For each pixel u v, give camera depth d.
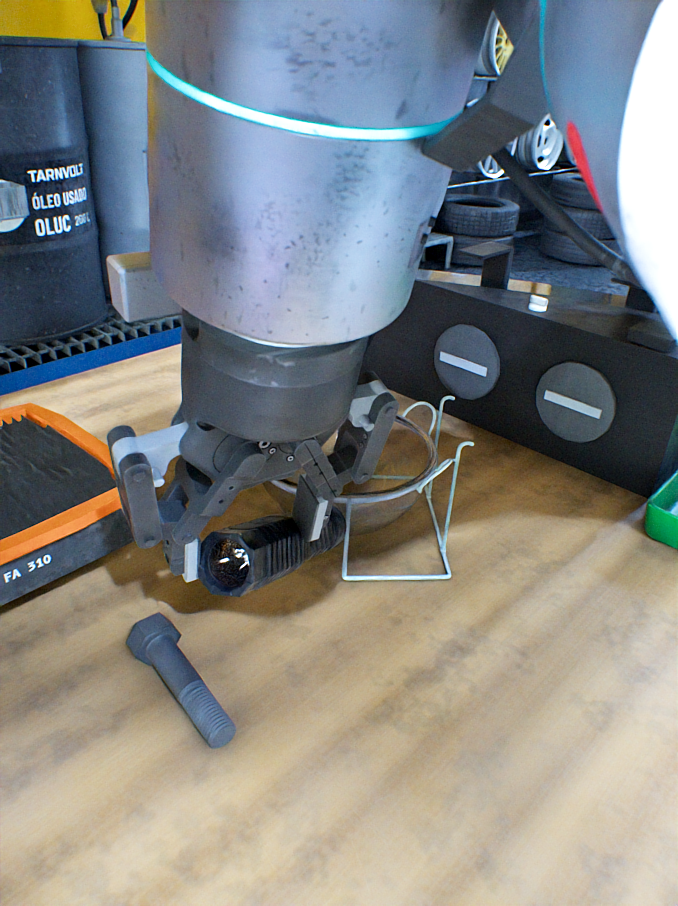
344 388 0.277
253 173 0.189
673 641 0.504
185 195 0.204
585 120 0.117
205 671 0.457
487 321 0.725
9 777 0.383
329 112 0.177
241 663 0.465
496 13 0.213
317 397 0.268
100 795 0.378
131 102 2.279
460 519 0.623
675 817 0.384
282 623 0.499
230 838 0.361
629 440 0.663
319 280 0.213
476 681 0.463
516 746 0.420
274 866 0.350
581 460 0.706
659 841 0.372
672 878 0.355
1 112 1.927
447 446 0.738
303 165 0.186
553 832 0.374
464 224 4.302
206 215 0.203
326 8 0.159
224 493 0.316
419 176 0.204
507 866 0.356
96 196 2.486
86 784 0.383
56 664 0.455
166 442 0.294
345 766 0.402
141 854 0.351
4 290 2.153
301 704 0.439
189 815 0.371
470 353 0.745
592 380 0.661
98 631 0.482
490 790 0.394
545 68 0.144
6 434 0.539
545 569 0.569
